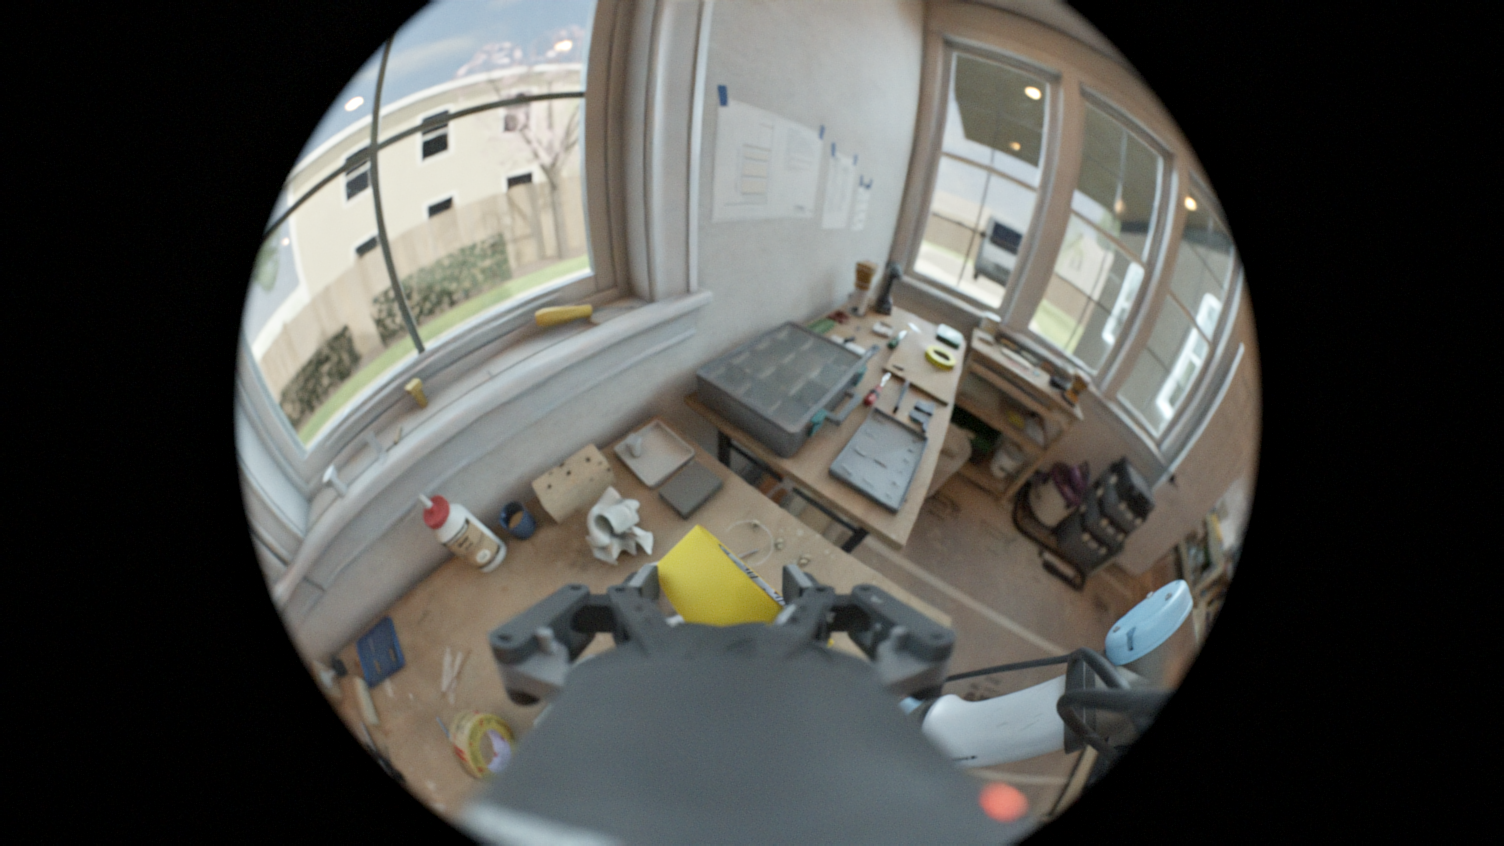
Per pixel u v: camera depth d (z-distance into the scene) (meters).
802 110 0.504
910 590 1.118
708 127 0.392
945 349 1.045
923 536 1.335
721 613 0.117
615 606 0.083
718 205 0.528
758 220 0.641
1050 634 0.732
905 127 0.938
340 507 0.111
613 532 0.449
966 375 1.324
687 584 0.130
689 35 0.213
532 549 0.404
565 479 0.456
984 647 0.820
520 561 0.381
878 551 1.282
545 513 0.462
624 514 0.436
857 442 0.658
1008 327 1.319
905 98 0.785
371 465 0.183
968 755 0.060
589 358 0.476
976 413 1.371
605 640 0.322
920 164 1.173
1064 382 1.076
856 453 0.634
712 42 0.253
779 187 0.623
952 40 0.460
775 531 0.494
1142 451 0.723
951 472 1.346
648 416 0.700
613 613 0.093
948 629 0.059
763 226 0.666
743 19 0.231
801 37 0.325
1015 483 1.321
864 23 0.348
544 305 0.438
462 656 0.210
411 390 0.248
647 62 0.228
